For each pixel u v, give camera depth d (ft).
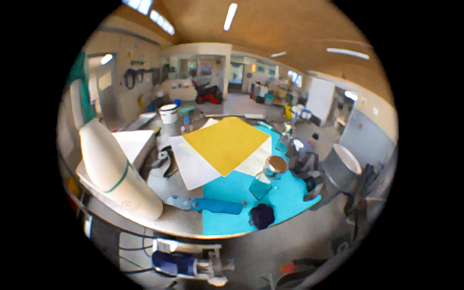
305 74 20.641
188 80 11.813
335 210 1.828
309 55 12.868
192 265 0.622
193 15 6.669
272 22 7.483
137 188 0.265
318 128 10.143
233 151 0.967
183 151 0.861
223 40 14.802
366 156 2.717
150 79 8.474
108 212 1.027
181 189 0.591
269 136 1.274
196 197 0.563
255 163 0.858
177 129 1.241
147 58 6.409
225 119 1.519
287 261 0.901
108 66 2.333
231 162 0.845
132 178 0.251
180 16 6.147
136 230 1.251
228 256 1.370
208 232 0.376
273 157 0.471
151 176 0.616
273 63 19.294
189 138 1.083
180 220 0.410
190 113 5.757
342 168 1.407
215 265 0.700
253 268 0.957
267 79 21.872
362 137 3.464
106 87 3.286
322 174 0.582
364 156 3.012
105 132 0.171
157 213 0.367
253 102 15.534
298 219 2.166
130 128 1.153
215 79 19.171
